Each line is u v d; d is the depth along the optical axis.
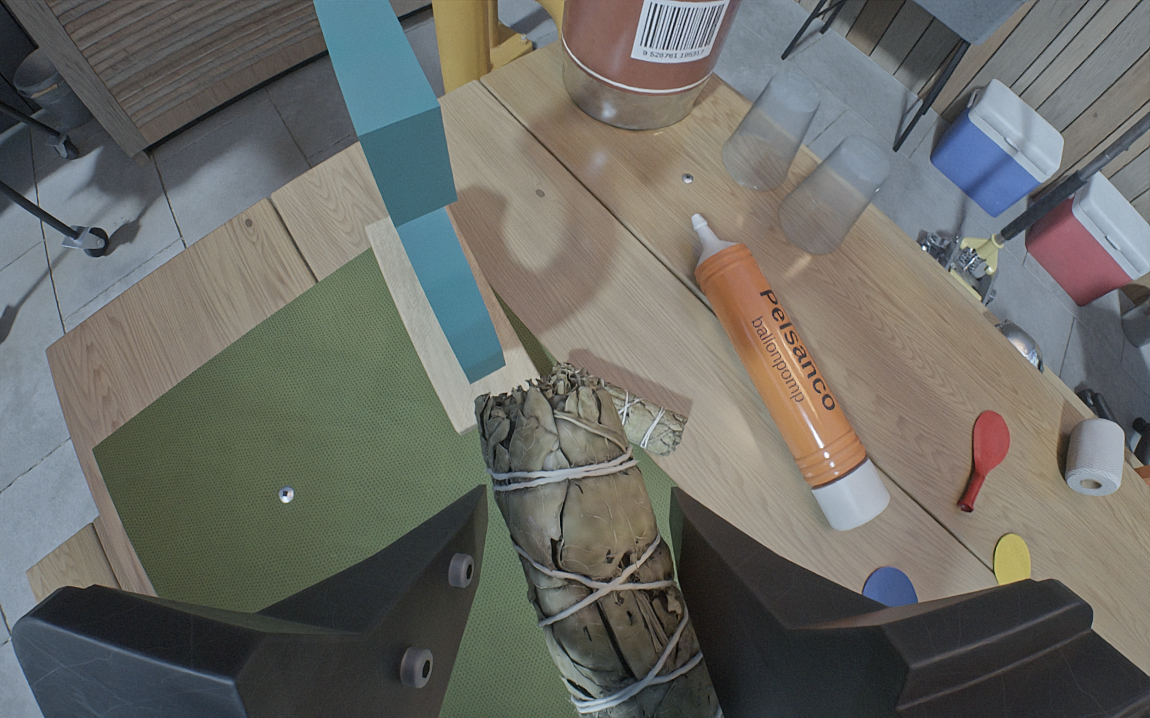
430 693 0.060
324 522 0.263
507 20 1.686
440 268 0.198
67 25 0.697
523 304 0.384
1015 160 1.543
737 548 0.078
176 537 0.224
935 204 1.683
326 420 0.298
